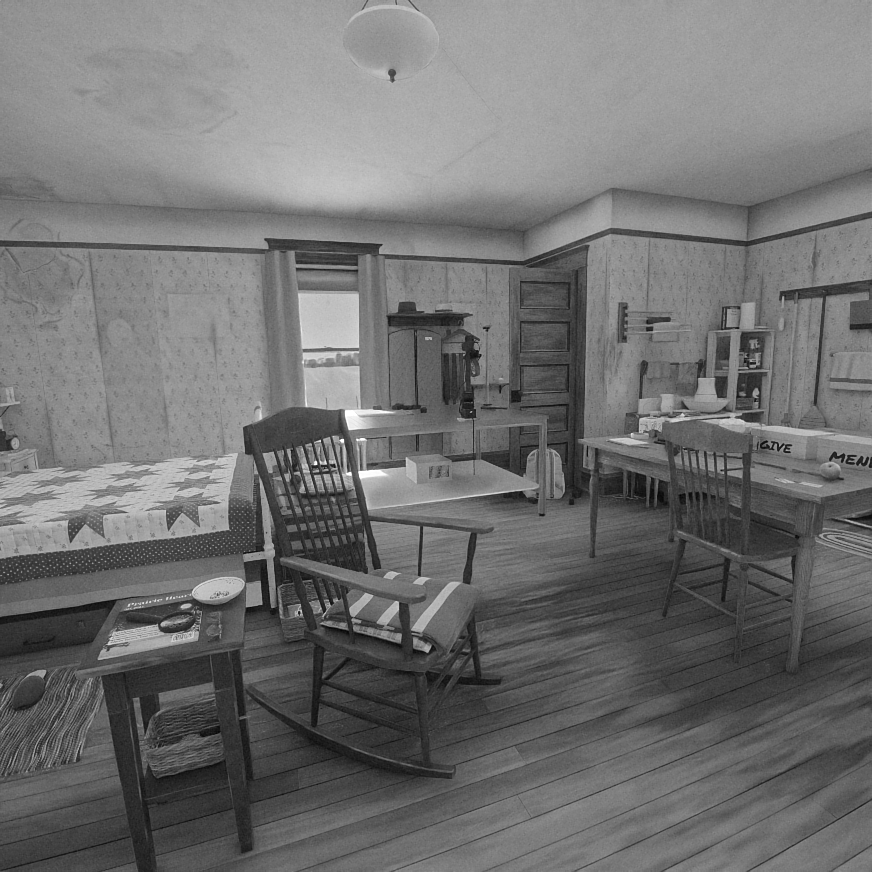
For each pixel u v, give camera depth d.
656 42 2.059
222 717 1.151
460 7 1.834
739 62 2.201
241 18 1.852
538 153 3.222
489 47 2.086
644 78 2.340
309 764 1.503
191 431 4.394
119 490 2.539
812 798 1.317
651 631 2.190
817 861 1.143
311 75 2.259
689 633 2.161
